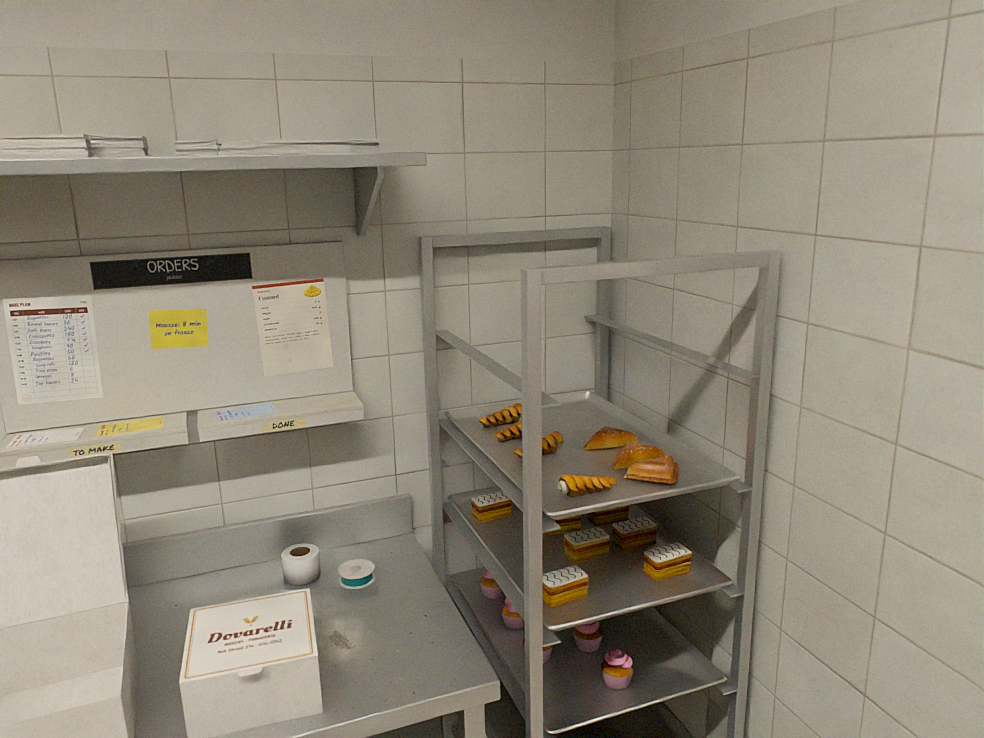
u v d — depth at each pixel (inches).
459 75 65.03
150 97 57.13
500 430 67.98
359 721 48.54
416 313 68.65
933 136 40.52
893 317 44.18
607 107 70.63
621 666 59.56
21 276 56.23
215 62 58.14
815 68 47.59
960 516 41.52
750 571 57.11
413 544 70.56
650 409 70.58
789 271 51.69
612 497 54.02
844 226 46.82
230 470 65.91
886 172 43.53
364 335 67.39
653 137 65.20
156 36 56.34
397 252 66.71
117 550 53.59
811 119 48.36
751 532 56.21
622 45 68.19
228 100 59.08
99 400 60.15
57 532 52.55
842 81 45.74
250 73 59.19
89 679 52.74
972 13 37.79
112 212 58.01
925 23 40.23
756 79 52.63
